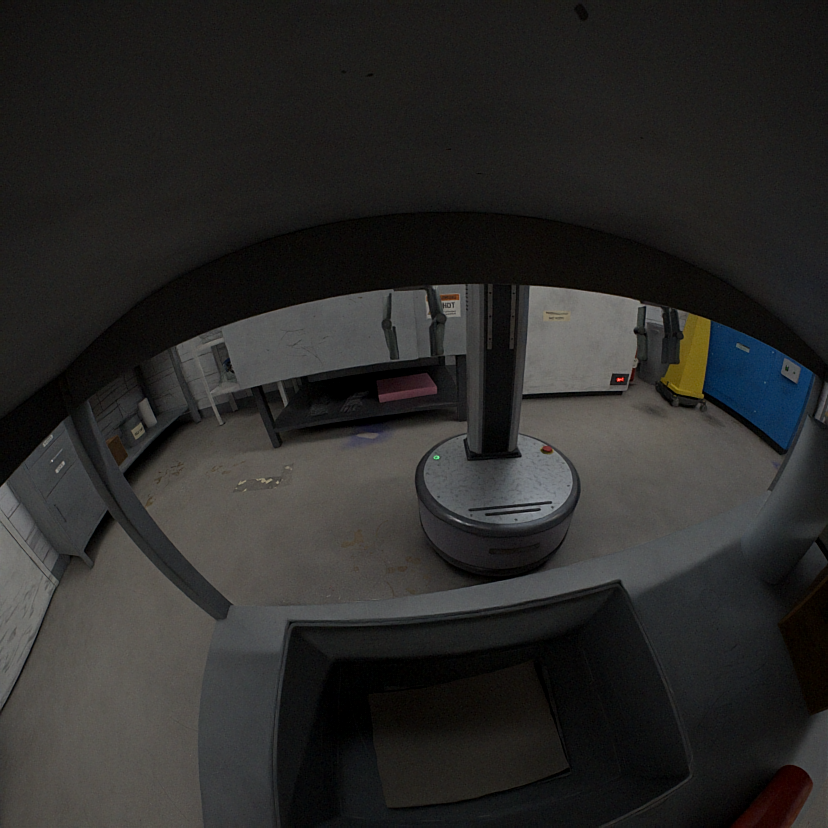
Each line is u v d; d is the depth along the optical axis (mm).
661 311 2168
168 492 1238
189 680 492
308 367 1233
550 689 398
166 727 318
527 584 590
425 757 308
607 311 1546
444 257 205
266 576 847
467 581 840
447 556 821
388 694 394
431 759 306
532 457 909
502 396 784
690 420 1678
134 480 1366
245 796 180
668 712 206
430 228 187
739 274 148
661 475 1193
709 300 241
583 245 205
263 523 1053
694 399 1797
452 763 300
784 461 643
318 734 293
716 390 1867
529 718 351
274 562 897
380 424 1693
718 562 550
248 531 1015
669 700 213
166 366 1717
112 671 355
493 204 158
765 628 350
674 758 154
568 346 1682
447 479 836
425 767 294
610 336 1662
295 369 1224
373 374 2136
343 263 194
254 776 229
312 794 192
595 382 1878
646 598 520
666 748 178
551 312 1526
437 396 1685
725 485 1093
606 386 1911
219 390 1762
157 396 1842
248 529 1024
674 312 339
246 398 2132
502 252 208
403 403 1625
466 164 87
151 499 1187
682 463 1263
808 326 139
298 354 1183
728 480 1122
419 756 310
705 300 242
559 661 441
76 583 568
